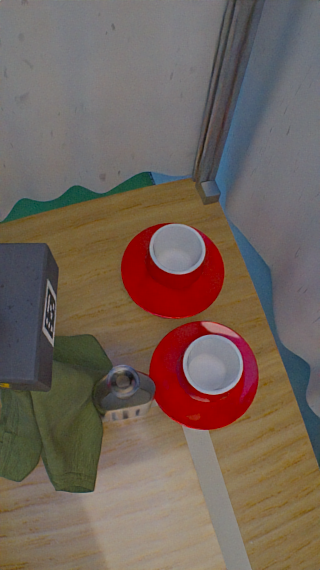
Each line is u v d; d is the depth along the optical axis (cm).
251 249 94.0
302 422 62.5
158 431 60.9
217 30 48.1
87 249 70.3
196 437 60.9
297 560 54.6
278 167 54.8
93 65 48.5
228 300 68.8
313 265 53.9
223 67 50.4
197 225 73.2
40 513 55.2
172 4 44.4
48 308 21.0
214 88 55.5
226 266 70.8
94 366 60.4
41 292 20.1
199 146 67.8
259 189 61.9
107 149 64.5
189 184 76.0
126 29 46.1
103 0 40.2
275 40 46.5
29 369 18.8
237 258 71.5
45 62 47.7
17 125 55.1
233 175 70.8
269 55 49.1
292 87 45.3
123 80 53.8
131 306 67.4
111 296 67.7
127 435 60.4
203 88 57.5
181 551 54.6
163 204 74.2
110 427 60.7
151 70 54.5
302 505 57.8
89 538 54.5
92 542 54.3
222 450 60.4
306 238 54.8
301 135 47.1
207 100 60.1
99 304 67.1
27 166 63.9
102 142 62.4
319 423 82.0
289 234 60.2
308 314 55.8
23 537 53.6
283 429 62.0
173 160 72.4
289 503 57.9
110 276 68.9
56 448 48.3
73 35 44.5
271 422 62.3
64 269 68.8
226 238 72.7
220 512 57.1
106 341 65.1
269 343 66.7
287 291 62.7
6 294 19.9
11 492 56.0
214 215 74.1
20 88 48.9
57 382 41.3
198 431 61.2
